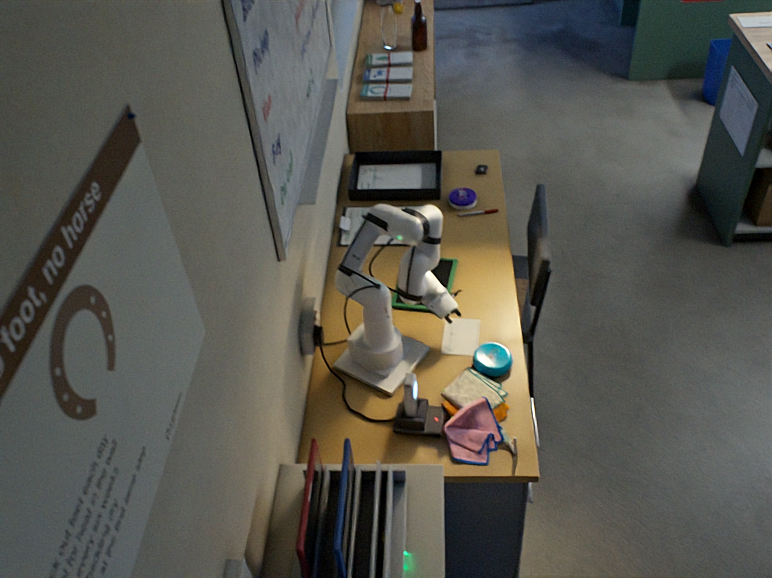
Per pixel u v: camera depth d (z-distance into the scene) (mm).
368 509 1612
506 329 2219
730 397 2874
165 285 1043
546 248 2361
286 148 1824
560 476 2671
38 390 713
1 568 648
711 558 2408
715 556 2412
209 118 1262
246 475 1447
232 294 1377
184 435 1110
